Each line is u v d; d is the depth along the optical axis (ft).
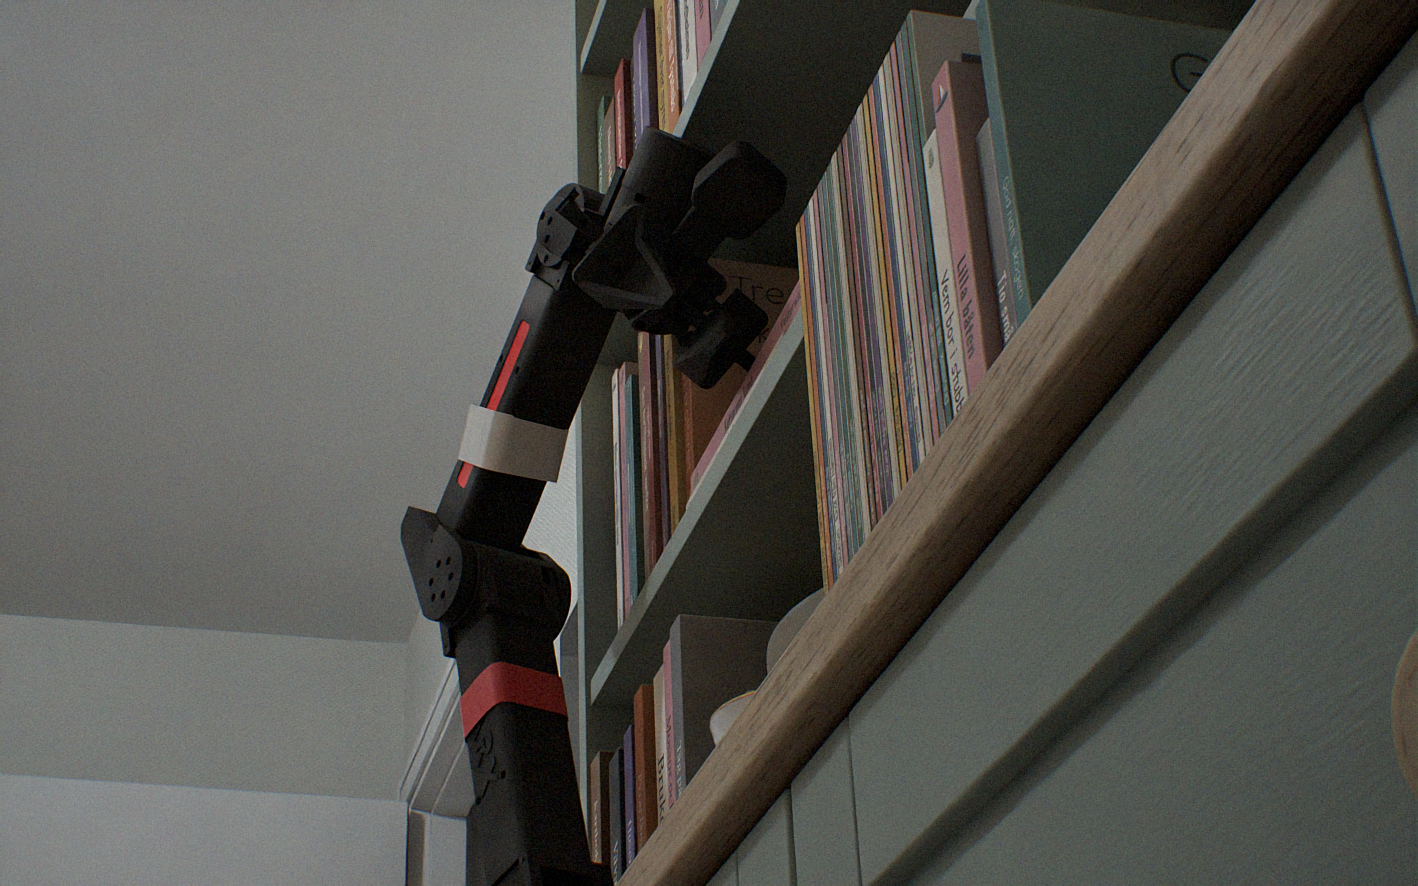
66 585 15.196
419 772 14.738
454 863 15.018
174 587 15.296
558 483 11.127
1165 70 2.546
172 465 13.813
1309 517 1.321
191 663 15.742
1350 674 1.259
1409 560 1.213
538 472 4.860
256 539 14.729
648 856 2.555
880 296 2.868
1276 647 1.342
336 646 16.117
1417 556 1.206
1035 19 2.530
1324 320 1.283
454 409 13.371
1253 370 1.359
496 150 11.167
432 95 10.765
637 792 4.471
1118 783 1.532
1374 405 1.231
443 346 12.748
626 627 4.774
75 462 13.727
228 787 15.346
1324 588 1.296
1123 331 1.511
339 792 15.549
